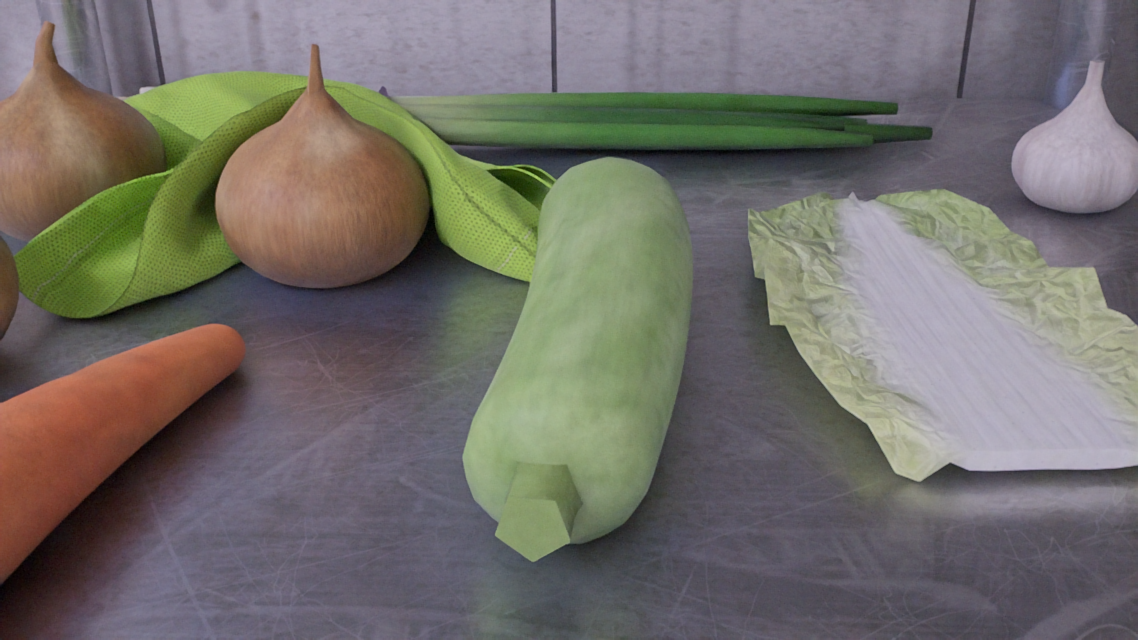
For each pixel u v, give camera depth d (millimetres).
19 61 704
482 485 264
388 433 325
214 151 417
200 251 419
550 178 473
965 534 278
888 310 378
